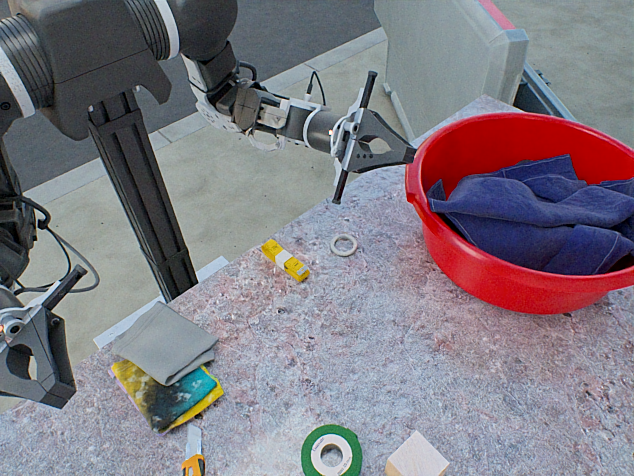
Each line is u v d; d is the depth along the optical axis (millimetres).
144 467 597
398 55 1992
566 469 580
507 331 711
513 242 681
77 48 524
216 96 824
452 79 1425
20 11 521
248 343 712
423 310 741
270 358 694
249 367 685
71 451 613
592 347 689
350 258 816
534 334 706
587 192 759
